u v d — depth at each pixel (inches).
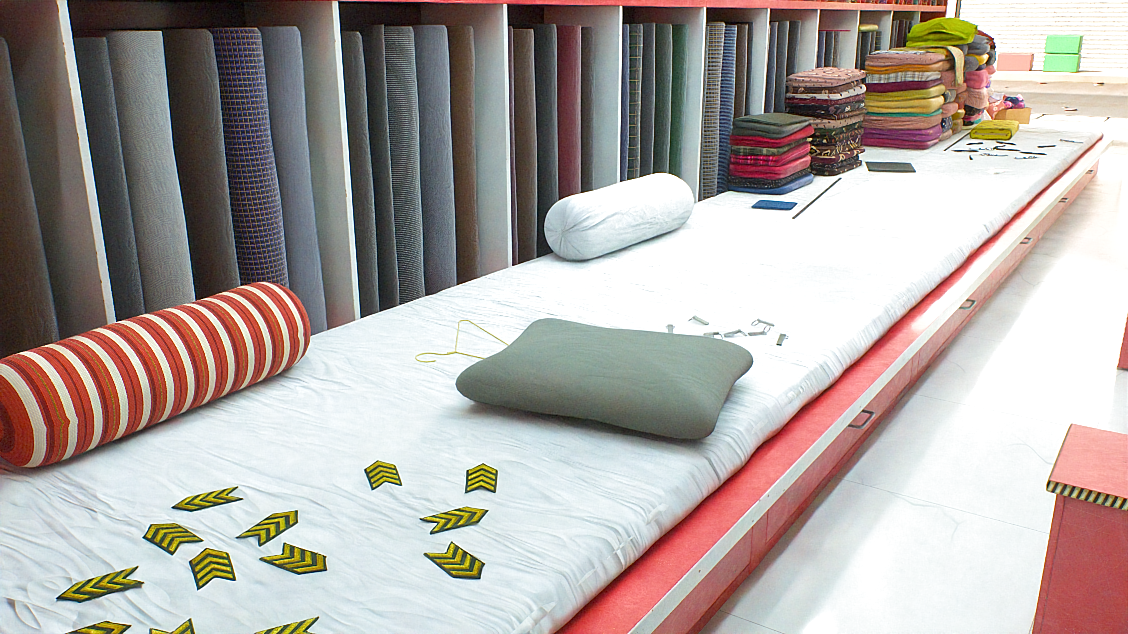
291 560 49.89
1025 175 171.29
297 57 82.00
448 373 76.82
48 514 54.95
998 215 138.85
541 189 116.76
